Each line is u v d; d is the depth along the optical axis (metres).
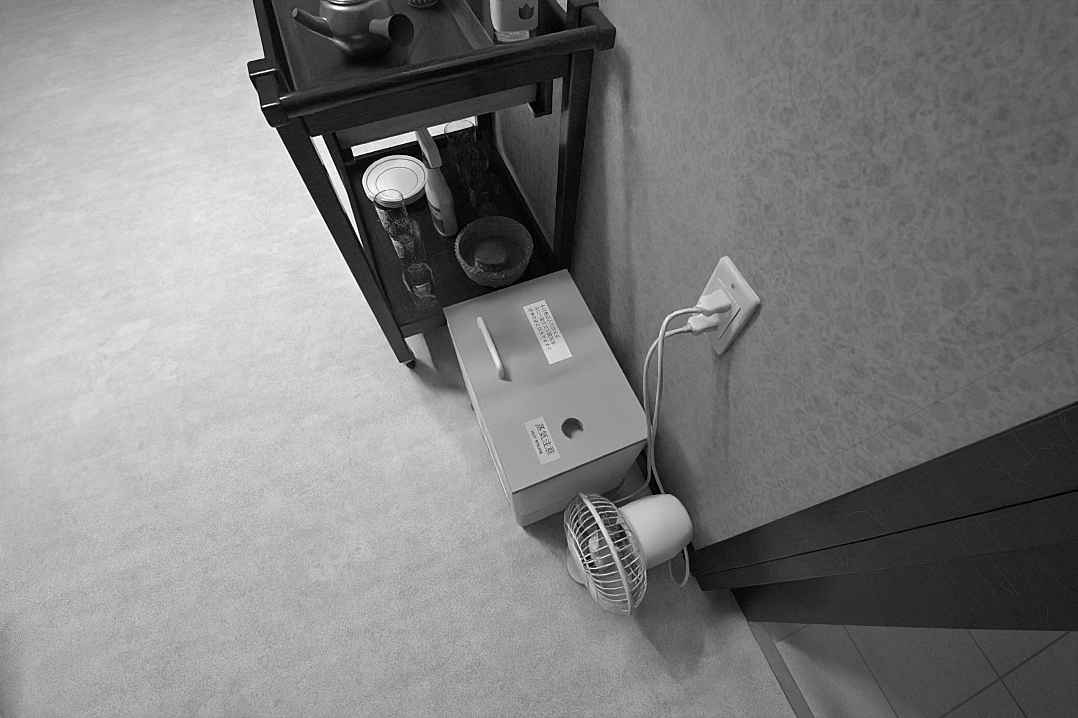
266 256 1.335
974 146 0.278
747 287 0.516
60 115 1.620
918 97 0.298
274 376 1.163
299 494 1.033
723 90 0.456
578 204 0.909
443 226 1.119
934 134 0.296
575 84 0.665
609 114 0.680
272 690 0.866
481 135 1.303
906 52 0.295
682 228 0.604
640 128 0.617
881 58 0.310
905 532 0.415
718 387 0.651
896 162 0.325
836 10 0.327
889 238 0.349
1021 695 0.871
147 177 1.478
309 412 1.121
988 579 0.408
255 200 1.435
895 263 0.351
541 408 0.747
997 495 0.322
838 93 0.348
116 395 1.134
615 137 0.687
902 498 0.401
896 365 0.379
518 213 1.192
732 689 0.877
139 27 1.879
